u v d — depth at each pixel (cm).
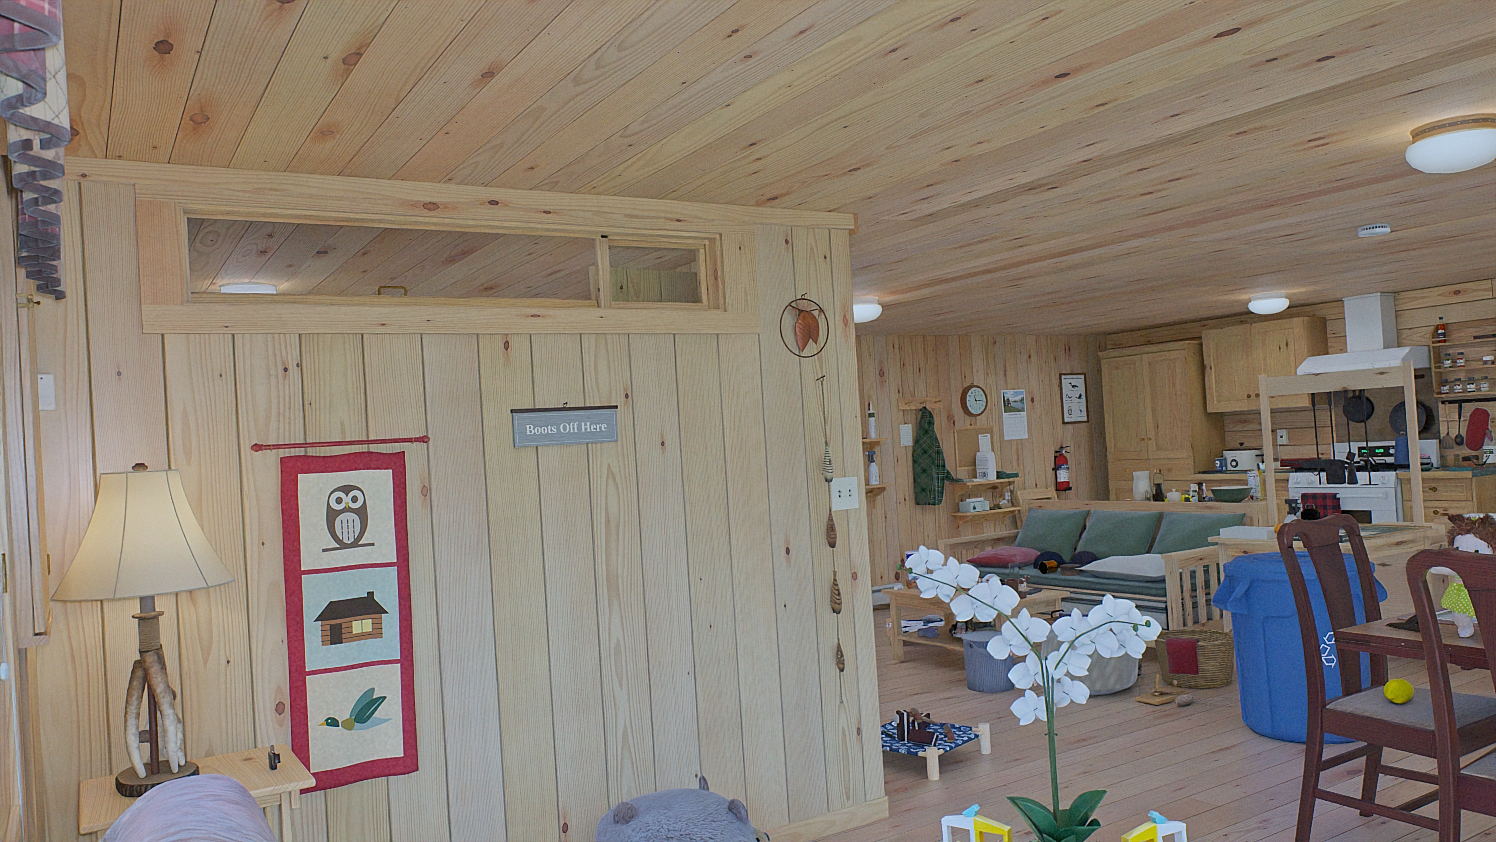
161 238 278.7
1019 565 722.0
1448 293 767.8
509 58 221.4
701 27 211.4
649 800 323.2
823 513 386.3
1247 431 903.7
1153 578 617.6
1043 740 478.1
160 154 271.6
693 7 201.5
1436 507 726.7
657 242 363.6
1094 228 457.4
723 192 350.3
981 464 915.2
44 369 265.9
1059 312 791.2
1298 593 342.7
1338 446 831.4
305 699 291.5
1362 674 449.0
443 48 213.8
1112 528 708.4
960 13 212.5
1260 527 581.4
